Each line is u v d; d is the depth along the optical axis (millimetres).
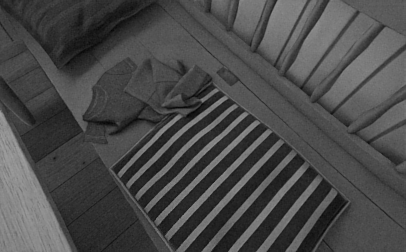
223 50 962
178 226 660
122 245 1078
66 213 1136
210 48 968
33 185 466
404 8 516
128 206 1141
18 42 1485
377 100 720
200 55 954
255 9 875
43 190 464
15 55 1521
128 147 799
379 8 542
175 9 1062
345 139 767
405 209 726
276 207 683
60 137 1289
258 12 872
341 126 770
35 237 431
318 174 735
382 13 542
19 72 1469
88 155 1245
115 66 935
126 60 946
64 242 426
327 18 704
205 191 692
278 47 882
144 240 1084
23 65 1490
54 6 935
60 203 1154
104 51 969
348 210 719
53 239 429
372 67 684
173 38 993
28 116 1256
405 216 719
